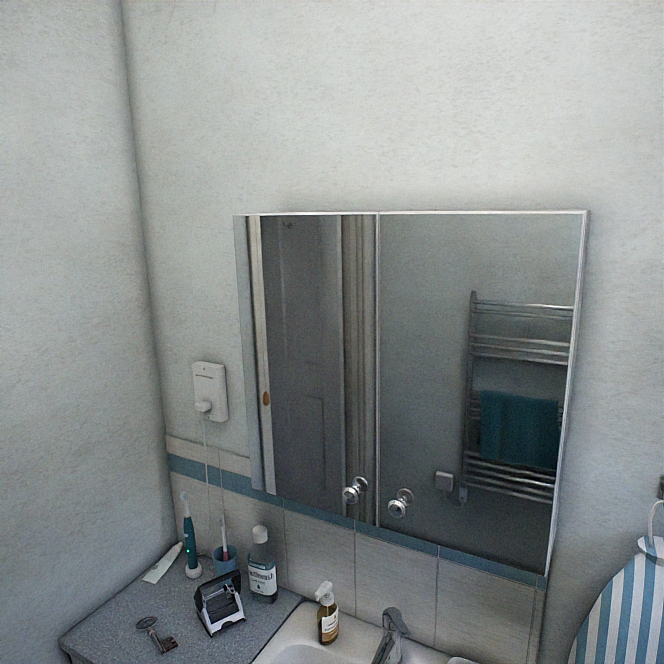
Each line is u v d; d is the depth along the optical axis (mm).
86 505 1207
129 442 1306
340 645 1142
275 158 1038
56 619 1160
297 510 1227
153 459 1385
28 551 1085
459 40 817
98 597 1262
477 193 861
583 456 876
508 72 794
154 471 1392
